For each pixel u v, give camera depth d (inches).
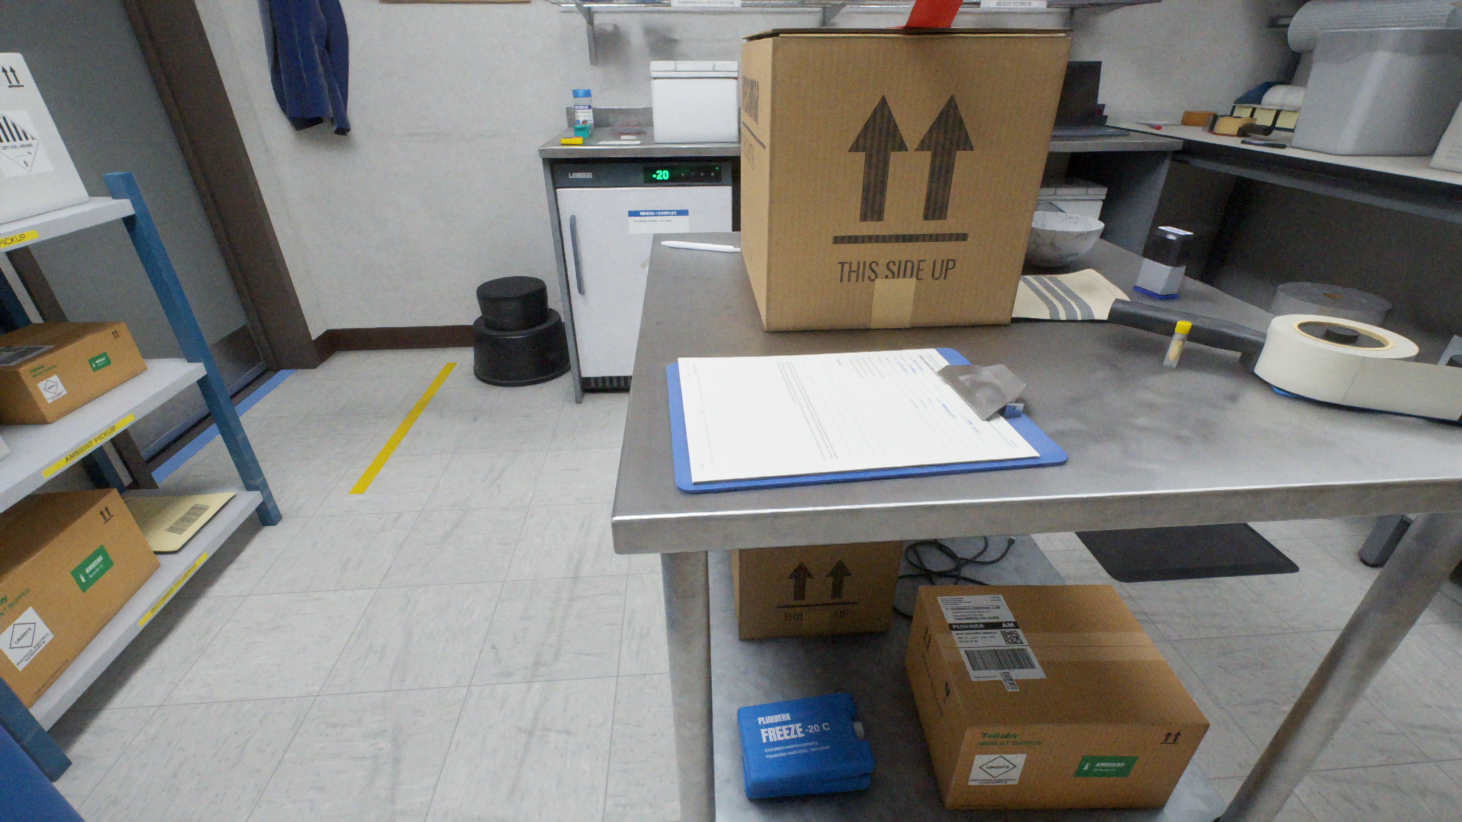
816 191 26.96
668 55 94.55
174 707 50.97
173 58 83.61
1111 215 95.22
